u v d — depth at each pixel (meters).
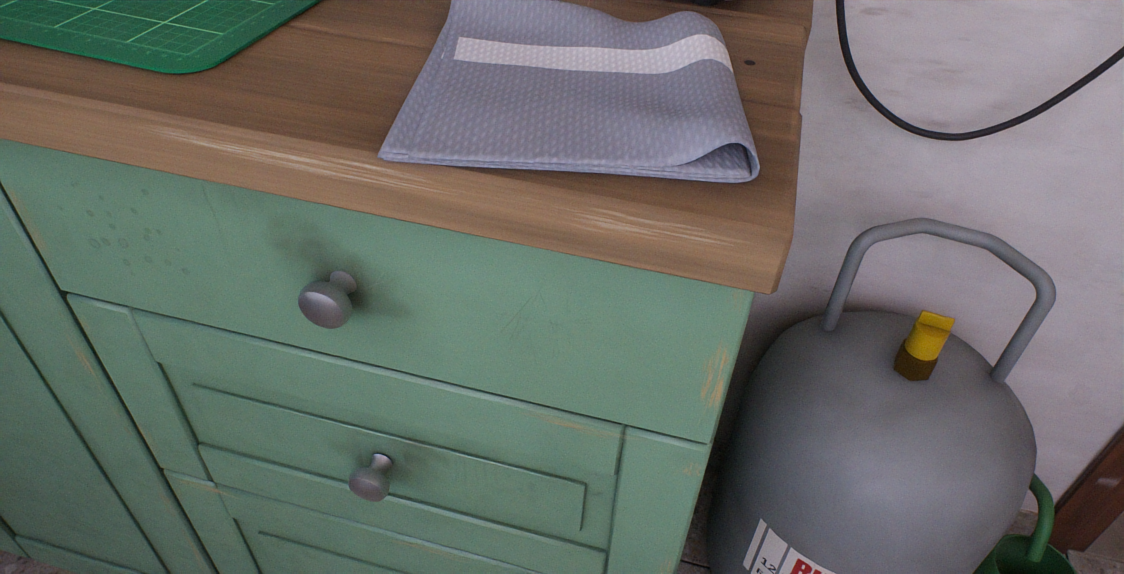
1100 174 0.754
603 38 0.443
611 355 0.433
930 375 0.745
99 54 0.408
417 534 0.637
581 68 0.418
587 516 0.562
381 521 0.639
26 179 0.467
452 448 0.549
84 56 0.412
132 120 0.375
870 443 0.700
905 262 0.878
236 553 0.766
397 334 0.471
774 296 0.959
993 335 0.912
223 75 0.403
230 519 0.720
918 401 0.722
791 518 0.757
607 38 0.444
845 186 0.835
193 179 0.429
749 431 0.801
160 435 0.642
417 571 0.698
